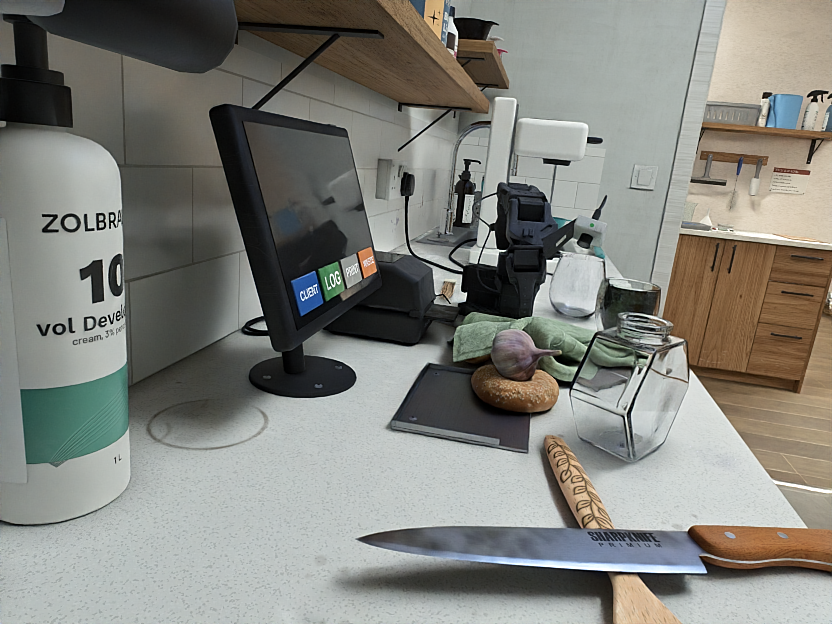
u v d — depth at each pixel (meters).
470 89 1.079
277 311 0.451
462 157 2.323
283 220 0.473
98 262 0.332
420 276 0.747
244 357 0.649
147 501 0.380
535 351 0.578
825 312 5.992
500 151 1.373
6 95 0.307
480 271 0.863
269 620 0.295
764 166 3.653
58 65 0.417
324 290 0.527
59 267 0.316
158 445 0.449
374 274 0.679
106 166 0.330
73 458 0.345
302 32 0.623
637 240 2.270
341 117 0.992
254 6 0.543
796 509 2.231
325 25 0.596
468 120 2.293
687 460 0.510
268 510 0.383
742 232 3.617
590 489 0.418
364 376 0.629
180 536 0.350
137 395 0.530
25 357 0.319
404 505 0.403
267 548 0.347
